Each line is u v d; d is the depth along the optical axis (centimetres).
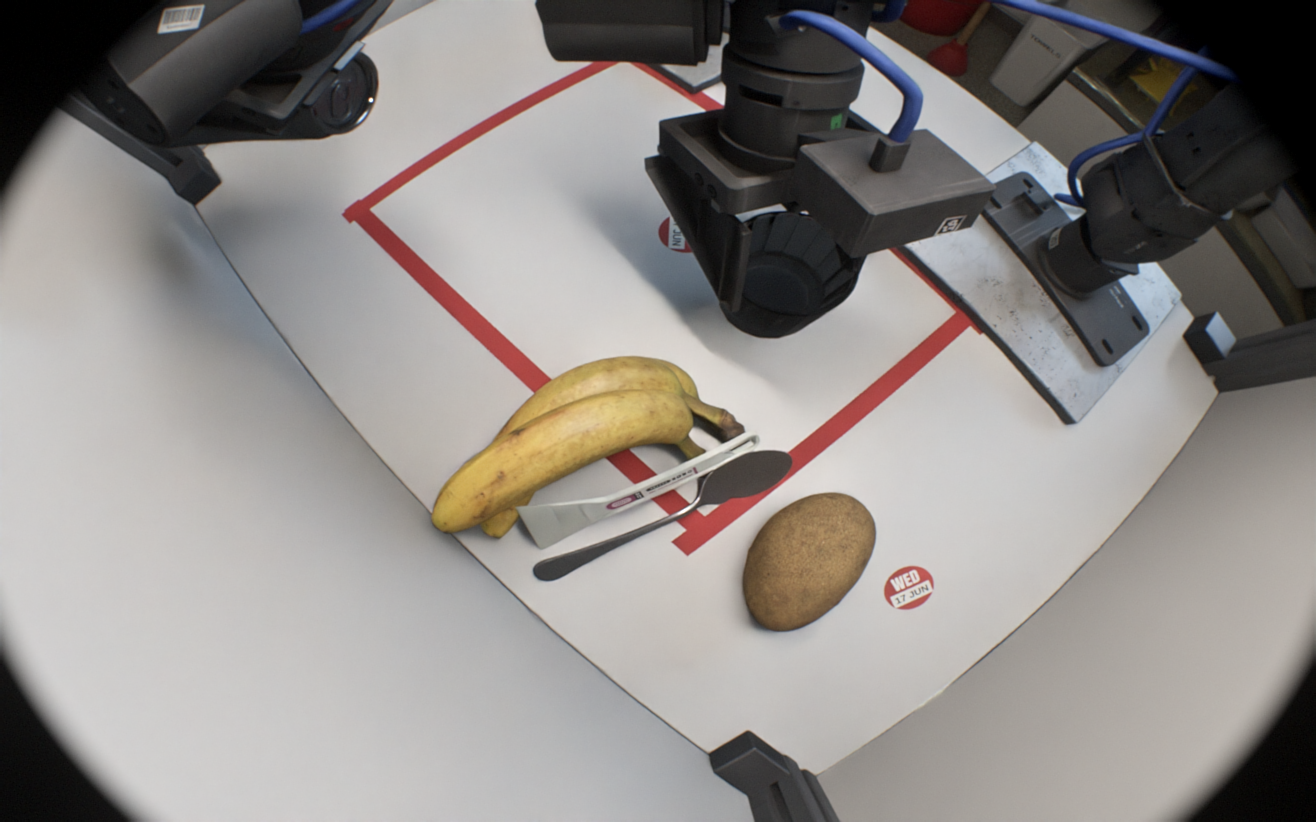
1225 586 24.5
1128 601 31.9
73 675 8.0
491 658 29.0
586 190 43.1
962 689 37.8
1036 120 101.6
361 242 42.7
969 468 41.2
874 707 39.5
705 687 39.7
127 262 25.0
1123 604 32.1
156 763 8.2
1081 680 28.8
